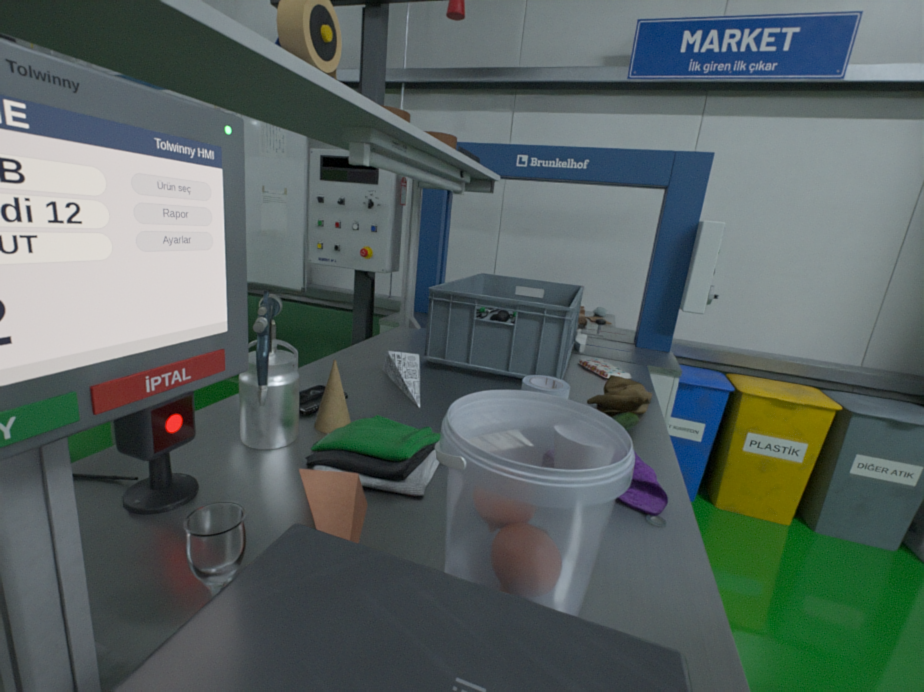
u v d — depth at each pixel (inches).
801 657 57.99
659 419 42.13
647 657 9.54
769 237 92.04
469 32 102.03
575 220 103.23
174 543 21.35
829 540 82.78
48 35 19.14
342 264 84.48
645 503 28.02
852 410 77.88
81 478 25.46
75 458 85.58
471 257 112.86
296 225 119.03
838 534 83.50
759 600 66.85
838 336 91.83
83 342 10.10
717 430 94.48
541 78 93.67
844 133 84.83
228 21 17.21
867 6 80.16
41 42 20.18
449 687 8.53
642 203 98.13
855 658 58.61
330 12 29.13
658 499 28.34
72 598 12.93
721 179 92.58
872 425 77.51
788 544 80.49
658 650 9.73
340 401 33.63
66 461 12.15
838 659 58.22
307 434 32.93
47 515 12.13
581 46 95.57
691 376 86.59
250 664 8.60
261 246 123.98
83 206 9.64
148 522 22.55
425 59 106.35
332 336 125.46
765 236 92.22
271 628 9.38
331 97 24.92
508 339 48.61
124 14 16.09
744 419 83.95
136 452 22.26
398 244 85.05
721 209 93.68
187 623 9.32
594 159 66.31
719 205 93.65
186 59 20.61
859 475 80.01
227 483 26.29
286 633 9.30
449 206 78.44
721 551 76.90
